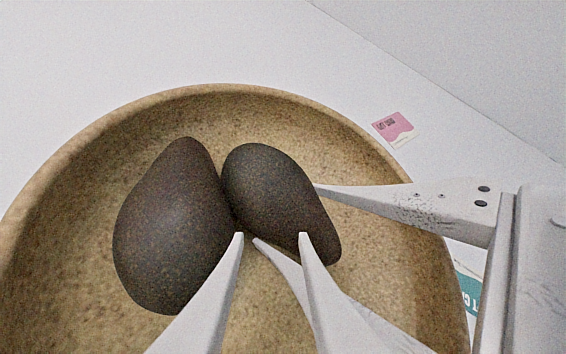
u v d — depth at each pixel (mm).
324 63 351
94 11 252
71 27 229
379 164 172
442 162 308
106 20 250
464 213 93
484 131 401
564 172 414
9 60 188
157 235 84
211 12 327
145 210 88
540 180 369
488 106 425
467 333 107
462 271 217
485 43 368
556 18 312
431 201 105
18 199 80
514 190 327
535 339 53
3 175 144
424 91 412
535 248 69
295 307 146
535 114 396
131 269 82
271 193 114
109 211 124
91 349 95
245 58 293
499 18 340
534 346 52
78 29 230
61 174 94
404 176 154
